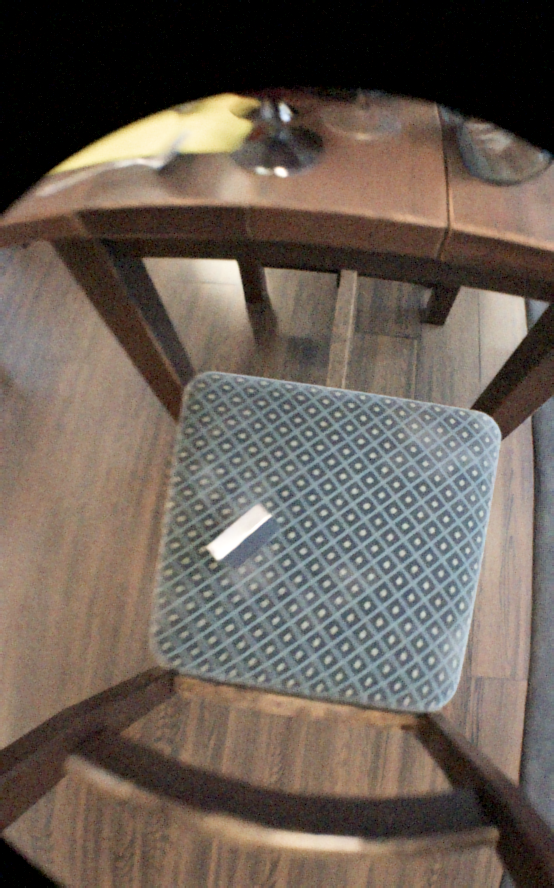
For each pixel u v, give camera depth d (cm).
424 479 46.9
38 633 90.0
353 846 24.4
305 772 84.0
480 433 48.7
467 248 25.4
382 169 25.1
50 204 24.7
